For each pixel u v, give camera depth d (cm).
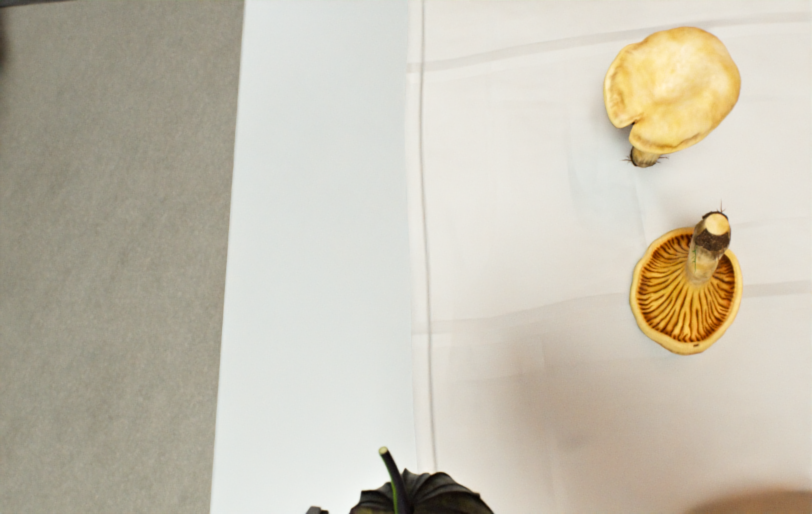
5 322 135.3
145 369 128.7
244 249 39.4
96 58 150.1
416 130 39.9
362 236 38.6
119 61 149.0
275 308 38.1
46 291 136.0
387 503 12.8
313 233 39.1
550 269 36.6
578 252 36.7
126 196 139.5
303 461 35.6
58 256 137.8
